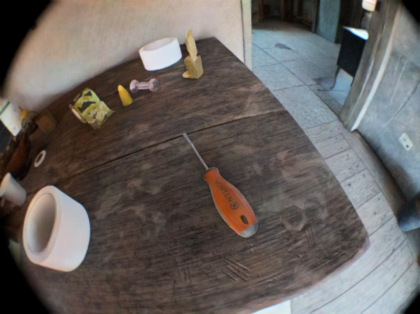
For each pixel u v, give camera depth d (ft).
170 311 0.388
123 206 0.604
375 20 2.028
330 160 3.808
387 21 1.769
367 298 1.943
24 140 0.698
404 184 2.922
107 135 0.854
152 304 0.399
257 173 0.644
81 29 1.042
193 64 0.985
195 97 0.944
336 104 4.949
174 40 1.204
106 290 0.414
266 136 0.738
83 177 0.702
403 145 2.717
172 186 0.640
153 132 0.817
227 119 0.814
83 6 0.872
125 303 0.394
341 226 0.490
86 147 0.822
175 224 0.556
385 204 2.957
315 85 5.599
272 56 7.110
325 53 7.432
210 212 0.575
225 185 0.542
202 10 1.377
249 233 0.466
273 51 7.468
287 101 5.130
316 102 5.038
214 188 0.549
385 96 2.942
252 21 11.253
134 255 0.495
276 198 0.582
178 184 0.643
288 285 0.413
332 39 8.401
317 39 8.758
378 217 2.836
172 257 0.492
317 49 7.692
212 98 0.924
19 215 0.577
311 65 6.526
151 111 0.920
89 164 0.746
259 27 10.323
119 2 1.024
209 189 0.624
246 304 0.395
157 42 1.291
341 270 0.412
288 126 0.760
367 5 9.189
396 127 2.888
